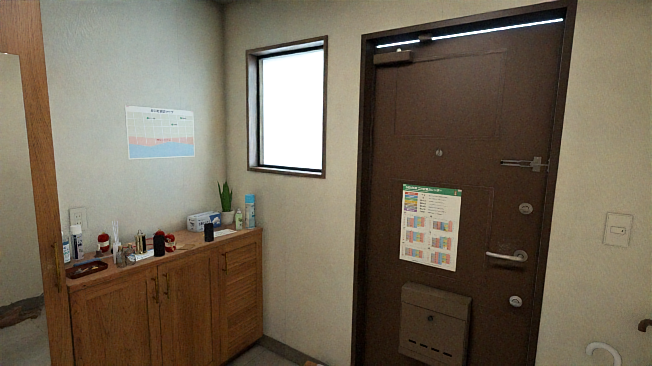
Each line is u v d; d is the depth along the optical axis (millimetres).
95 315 1429
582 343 1308
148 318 1623
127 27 1766
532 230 1455
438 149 1639
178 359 1793
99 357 1459
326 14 1805
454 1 1439
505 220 1510
